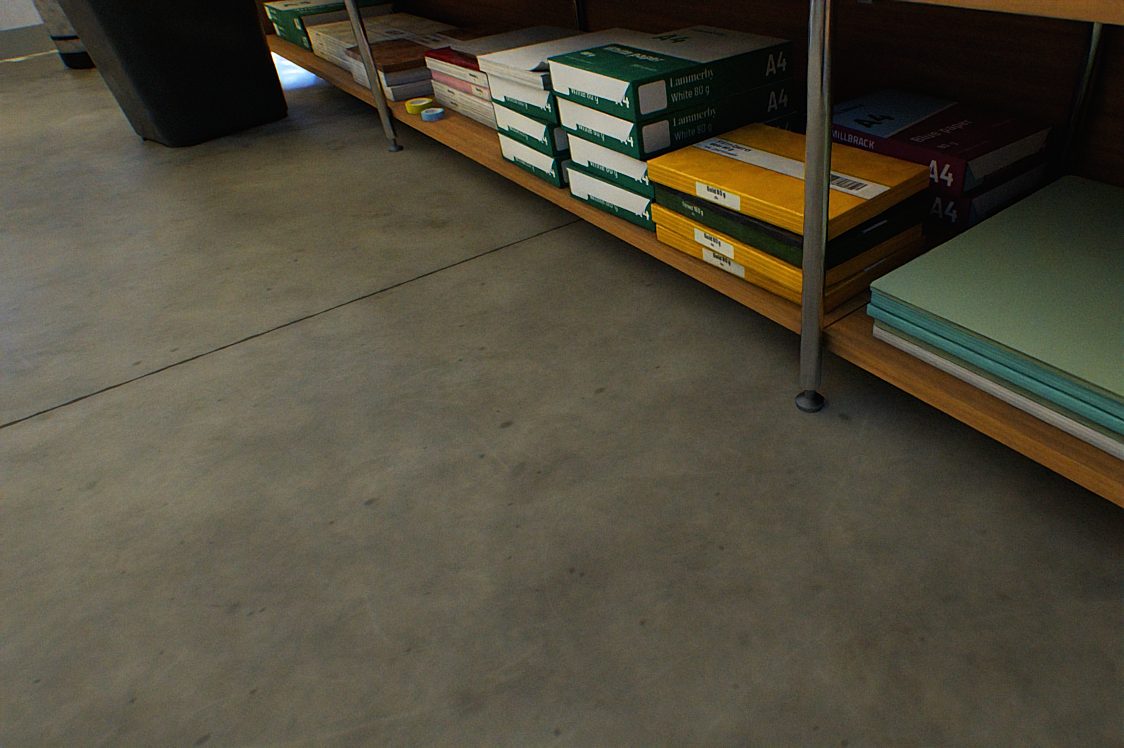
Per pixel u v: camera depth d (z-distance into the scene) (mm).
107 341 1032
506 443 810
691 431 813
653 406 854
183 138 1779
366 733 541
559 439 812
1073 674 556
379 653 597
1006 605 609
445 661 588
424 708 555
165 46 1685
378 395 896
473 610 628
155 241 1319
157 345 1017
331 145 1756
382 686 572
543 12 2033
